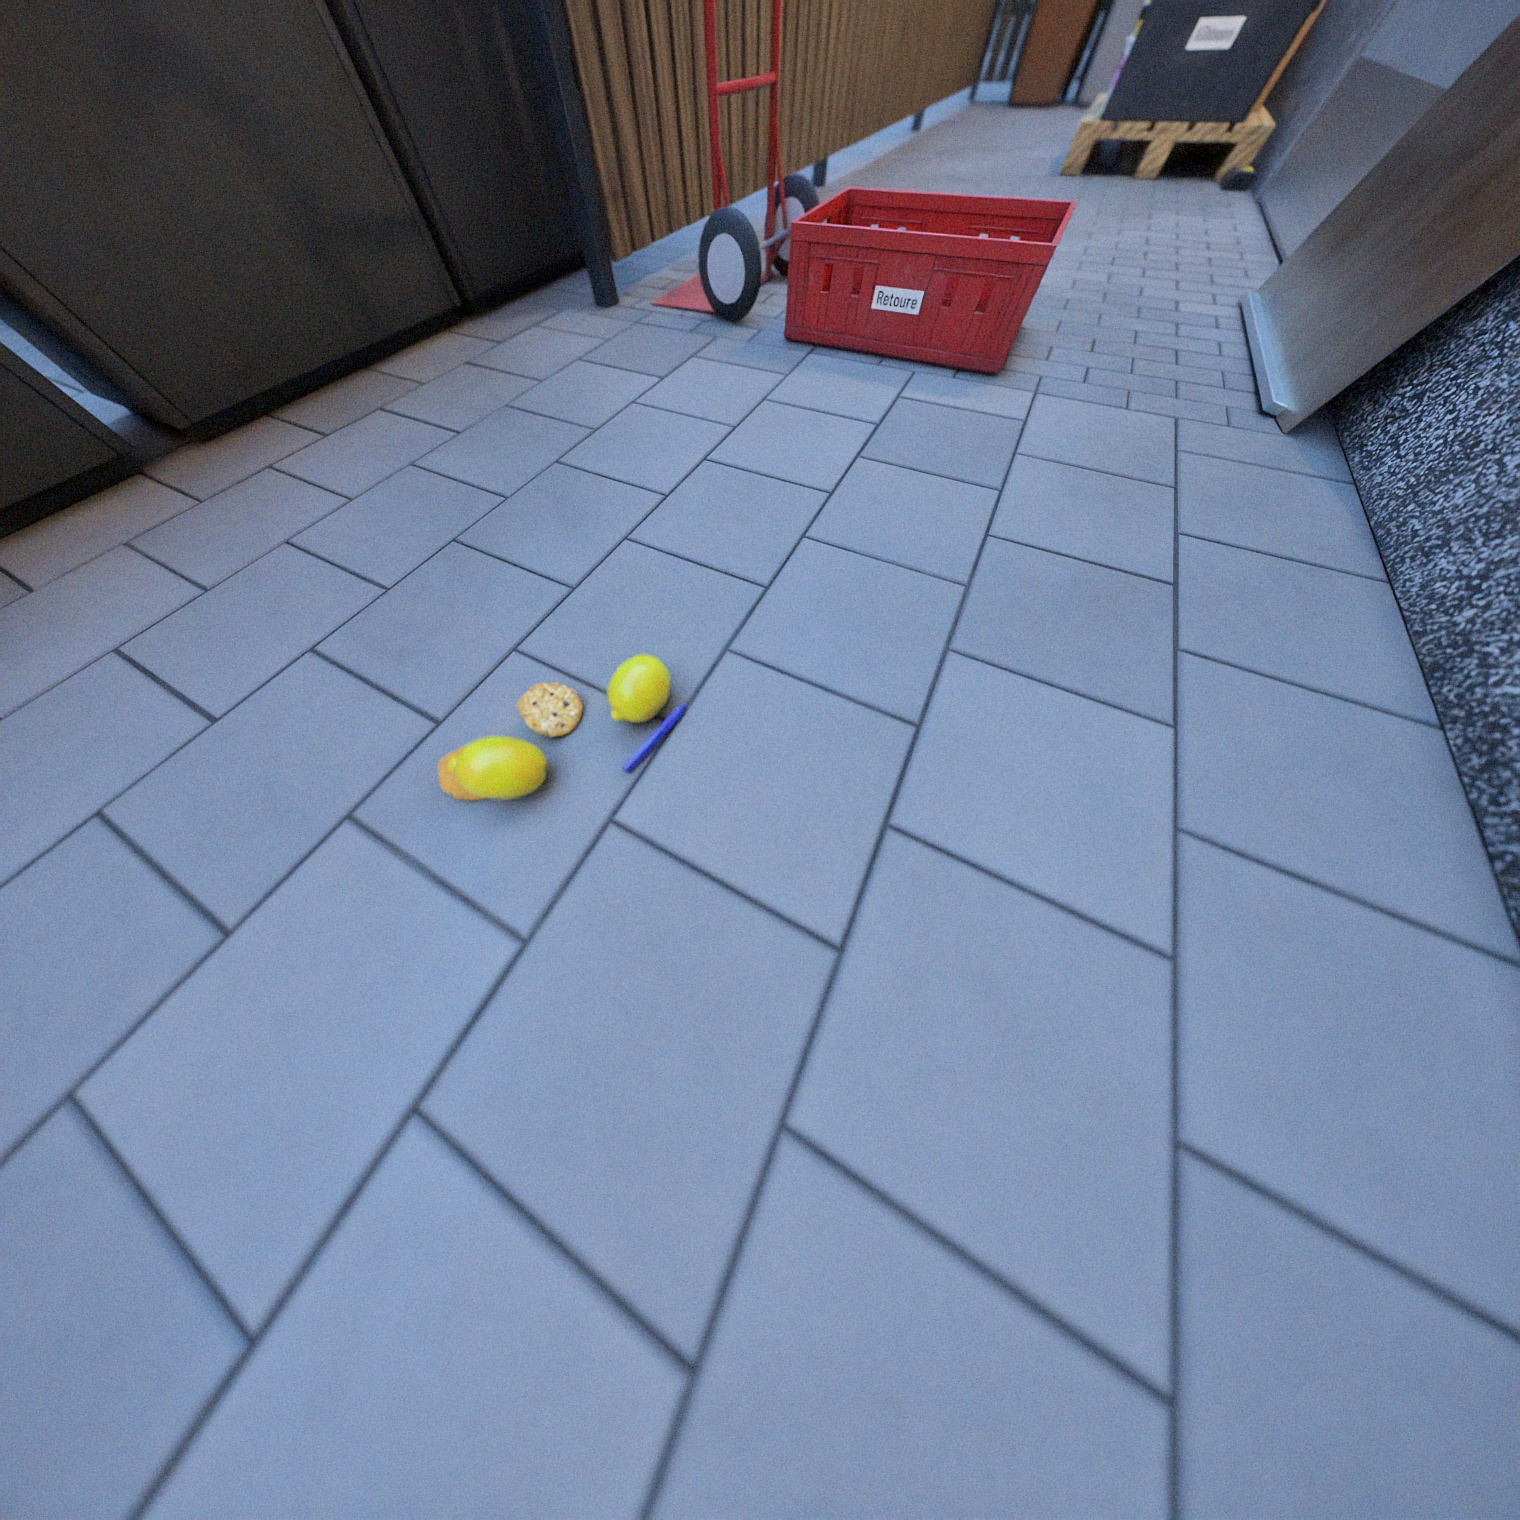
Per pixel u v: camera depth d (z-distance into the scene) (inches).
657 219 48.76
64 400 27.96
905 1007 13.83
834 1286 10.86
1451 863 15.55
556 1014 14.01
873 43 72.63
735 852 16.55
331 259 35.82
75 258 26.42
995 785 17.63
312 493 30.40
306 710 20.65
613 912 15.55
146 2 25.23
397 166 37.03
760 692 20.39
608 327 45.04
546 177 47.54
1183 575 23.62
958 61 109.45
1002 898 15.42
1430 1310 10.38
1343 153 45.85
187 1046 13.86
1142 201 64.96
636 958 14.77
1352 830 16.26
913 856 16.27
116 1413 10.18
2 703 21.42
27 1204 12.09
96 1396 10.32
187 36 26.71
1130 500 27.19
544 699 18.90
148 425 36.58
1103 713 19.21
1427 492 22.97
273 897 16.18
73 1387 10.40
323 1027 14.01
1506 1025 13.12
